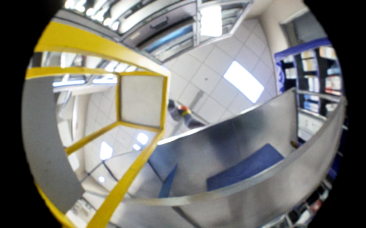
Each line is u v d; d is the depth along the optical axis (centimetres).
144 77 59.3
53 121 8.0
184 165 71.0
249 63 230.7
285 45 139.4
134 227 39.1
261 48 212.4
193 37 111.1
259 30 196.1
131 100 63.8
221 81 253.0
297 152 15.6
